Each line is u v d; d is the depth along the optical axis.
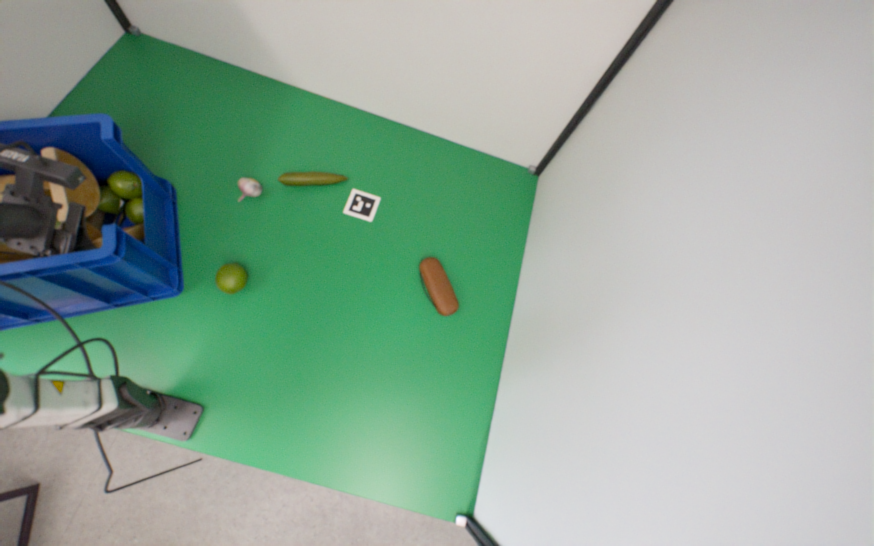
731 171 0.367
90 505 1.338
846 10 0.301
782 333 0.270
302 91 1.032
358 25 0.812
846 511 0.206
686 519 0.297
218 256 0.831
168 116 0.931
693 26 0.518
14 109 0.805
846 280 0.241
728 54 0.427
